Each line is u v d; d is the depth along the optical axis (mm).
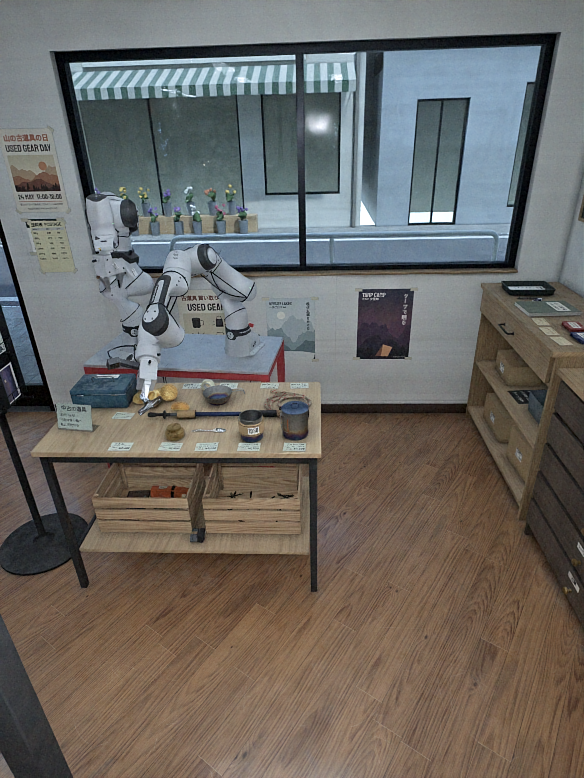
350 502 2586
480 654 1831
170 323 1791
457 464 2849
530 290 2647
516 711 1651
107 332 3194
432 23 2375
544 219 2764
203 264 2027
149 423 1952
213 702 1702
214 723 1642
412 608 2012
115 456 1789
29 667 1831
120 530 2132
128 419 1982
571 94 2485
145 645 1897
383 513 2506
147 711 1681
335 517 2490
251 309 3081
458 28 2380
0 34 2469
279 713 1665
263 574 2184
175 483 2365
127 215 1848
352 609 2015
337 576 2164
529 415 2503
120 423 1957
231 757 1552
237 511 2050
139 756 1561
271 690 1733
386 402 3346
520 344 2357
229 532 2111
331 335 3138
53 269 3013
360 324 3095
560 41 2386
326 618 1981
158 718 1661
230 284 2273
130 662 1838
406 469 2820
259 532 2103
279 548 2030
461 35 2392
